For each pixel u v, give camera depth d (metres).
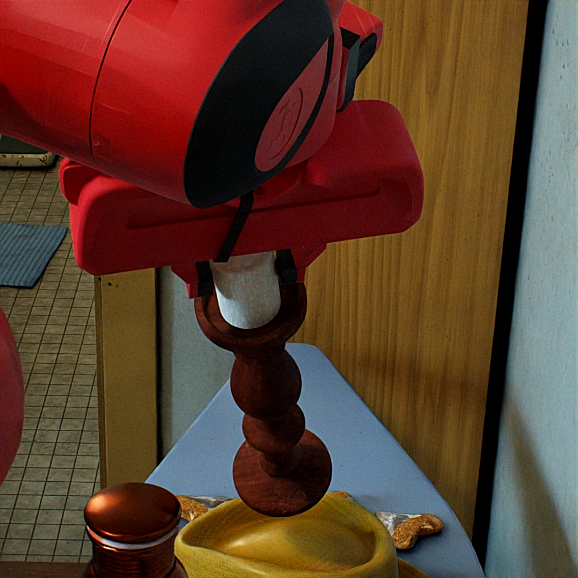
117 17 0.576
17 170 4.477
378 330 1.683
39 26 0.580
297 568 1.090
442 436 1.747
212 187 0.592
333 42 0.628
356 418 1.492
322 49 0.616
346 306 1.668
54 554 2.677
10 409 0.435
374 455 1.427
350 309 1.670
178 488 1.362
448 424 1.740
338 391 1.542
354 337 1.686
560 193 1.439
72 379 3.283
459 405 1.729
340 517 1.160
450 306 1.670
